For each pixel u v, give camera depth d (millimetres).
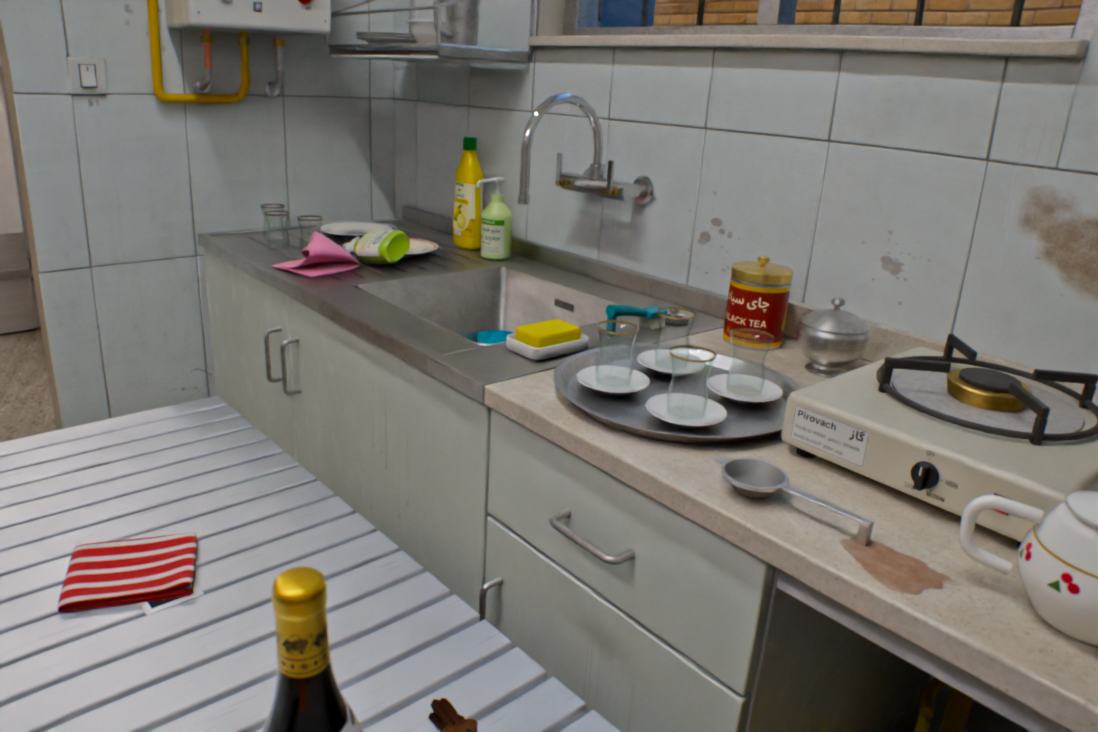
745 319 1254
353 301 1429
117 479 1108
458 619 863
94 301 1880
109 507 1036
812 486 832
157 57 1787
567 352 1202
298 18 1810
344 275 1609
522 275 1722
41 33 1651
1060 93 987
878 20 4454
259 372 1769
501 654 827
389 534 1391
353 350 1376
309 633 431
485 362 1156
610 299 1540
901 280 1201
